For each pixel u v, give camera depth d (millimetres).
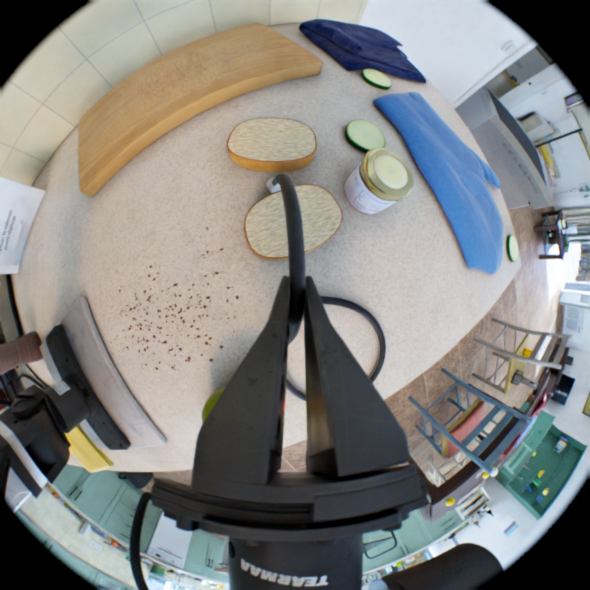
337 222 155
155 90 124
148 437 173
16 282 142
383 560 719
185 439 186
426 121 152
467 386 917
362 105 163
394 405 1210
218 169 163
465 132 171
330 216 154
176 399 180
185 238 168
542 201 530
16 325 134
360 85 159
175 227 166
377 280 181
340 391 52
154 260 167
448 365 1218
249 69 130
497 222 168
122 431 170
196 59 121
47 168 130
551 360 1486
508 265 195
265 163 150
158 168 158
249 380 54
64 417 98
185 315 174
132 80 114
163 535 796
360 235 177
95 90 97
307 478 50
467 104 536
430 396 1233
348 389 52
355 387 52
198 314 174
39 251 147
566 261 1430
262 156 146
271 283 176
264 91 156
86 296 163
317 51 148
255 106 158
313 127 164
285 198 82
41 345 150
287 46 127
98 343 161
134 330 171
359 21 124
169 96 128
